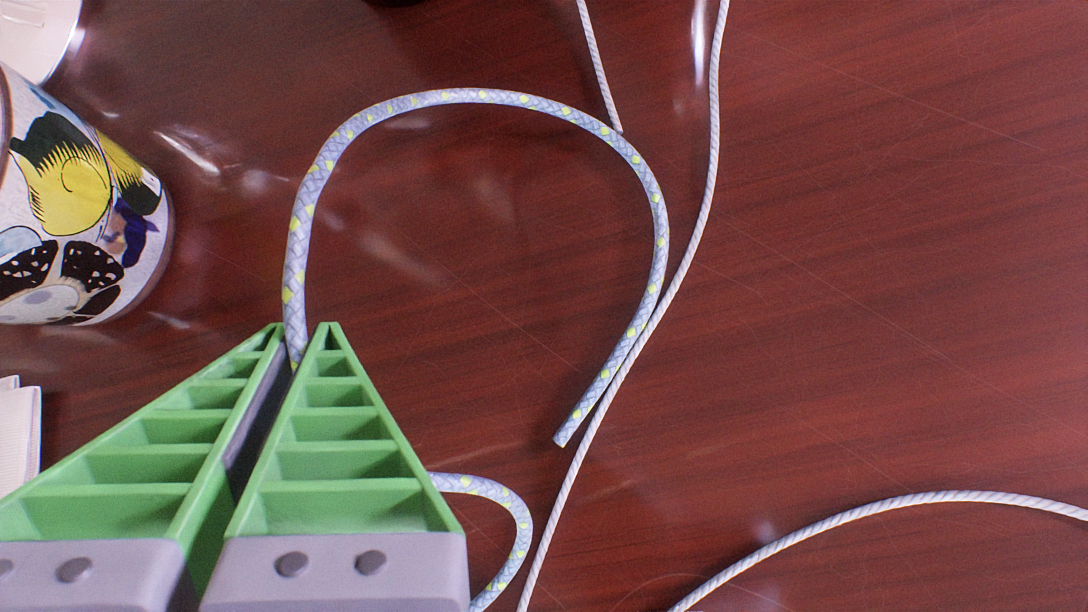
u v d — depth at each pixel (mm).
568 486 255
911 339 238
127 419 152
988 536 221
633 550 248
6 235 252
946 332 235
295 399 158
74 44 372
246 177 327
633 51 287
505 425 270
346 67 325
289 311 175
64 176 269
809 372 244
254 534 133
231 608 116
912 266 242
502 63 303
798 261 253
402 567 120
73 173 273
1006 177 240
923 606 221
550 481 261
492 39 307
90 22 376
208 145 337
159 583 120
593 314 269
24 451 316
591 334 268
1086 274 228
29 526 137
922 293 240
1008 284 233
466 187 295
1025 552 217
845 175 255
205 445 145
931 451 229
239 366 173
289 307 175
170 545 125
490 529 263
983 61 250
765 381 248
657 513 248
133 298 321
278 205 319
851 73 261
